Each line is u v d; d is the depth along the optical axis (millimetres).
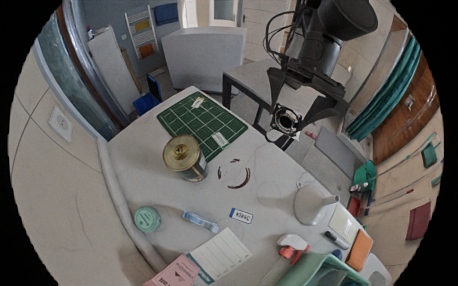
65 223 61
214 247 251
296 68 118
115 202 242
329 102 129
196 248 247
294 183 340
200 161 261
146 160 364
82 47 423
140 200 299
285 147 1157
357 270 128
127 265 123
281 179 347
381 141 1120
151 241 243
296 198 309
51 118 100
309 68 106
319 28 89
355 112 1604
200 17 2603
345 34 59
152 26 1539
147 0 1029
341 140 1479
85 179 182
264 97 484
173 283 115
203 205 307
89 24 582
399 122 697
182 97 519
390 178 646
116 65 1027
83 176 179
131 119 1585
